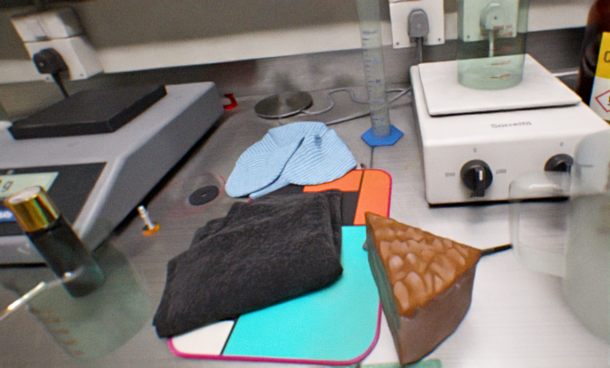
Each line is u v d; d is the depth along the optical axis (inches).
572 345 10.59
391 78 30.61
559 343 10.68
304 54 29.94
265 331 11.94
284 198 17.53
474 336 11.14
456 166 15.38
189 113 22.97
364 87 30.80
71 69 27.08
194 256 13.70
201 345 11.76
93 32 27.50
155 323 11.86
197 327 12.35
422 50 29.35
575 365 10.11
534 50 28.95
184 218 17.83
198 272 13.01
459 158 15.25
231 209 16.22
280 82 31.22
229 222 15.59
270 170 19.79
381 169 19.67
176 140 21.49
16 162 18.06
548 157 15.00
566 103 16.21
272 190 18.84
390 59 29.82
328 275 12.72
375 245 11.50
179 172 21.78
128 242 16.74
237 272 12.79
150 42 27.69
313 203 14.77
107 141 19.04
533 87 17.67
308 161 20.03
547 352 10.49
